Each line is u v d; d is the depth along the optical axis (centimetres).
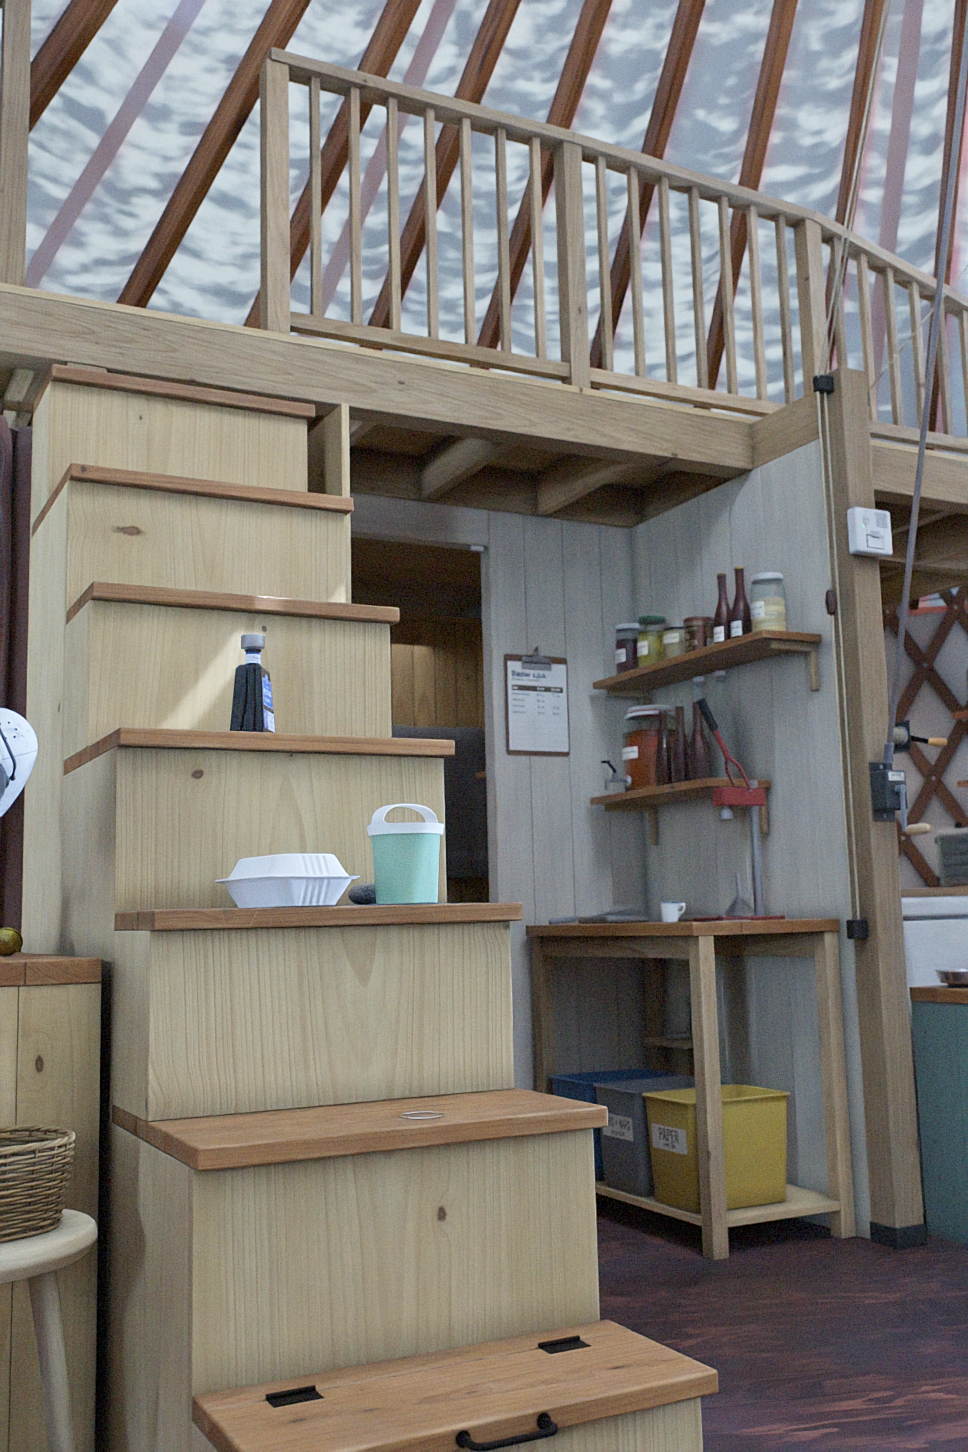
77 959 201.0
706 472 397.2
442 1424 147.0
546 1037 402.0
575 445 371.6
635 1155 357.7
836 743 359.4
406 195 430.2
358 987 198.1
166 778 212.2
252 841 217.1
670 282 402.2
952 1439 211.9
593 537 444.8
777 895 378.3
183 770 213.6
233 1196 163.5
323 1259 167.4
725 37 395.4
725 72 404.8
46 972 198.6
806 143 426.4
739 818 394.8
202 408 295.1
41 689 274.8
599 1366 164.6
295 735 220.5
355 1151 168.9
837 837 357.6
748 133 425.5
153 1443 172.6
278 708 246.0
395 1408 152.2
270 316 339.6
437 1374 163.2
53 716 260.8
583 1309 182.6
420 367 349.8
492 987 207.9
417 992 202.2
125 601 235.5
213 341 324.7
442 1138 174.4
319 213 351.9
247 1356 161.7
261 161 349.2
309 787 222.7
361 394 340.9
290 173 413.7
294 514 277.1
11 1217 160.8
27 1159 177.5
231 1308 161.6
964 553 521.3
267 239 342.1
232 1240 162.7
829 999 350.7
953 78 399.7
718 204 417.3
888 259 441.9
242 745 216.2
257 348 329.7
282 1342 163.8
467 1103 192.3
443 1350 172.2
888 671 629.7
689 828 416.4
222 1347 160.5
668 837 426.2
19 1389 189.9
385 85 363.3
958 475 434.8
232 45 372.8
